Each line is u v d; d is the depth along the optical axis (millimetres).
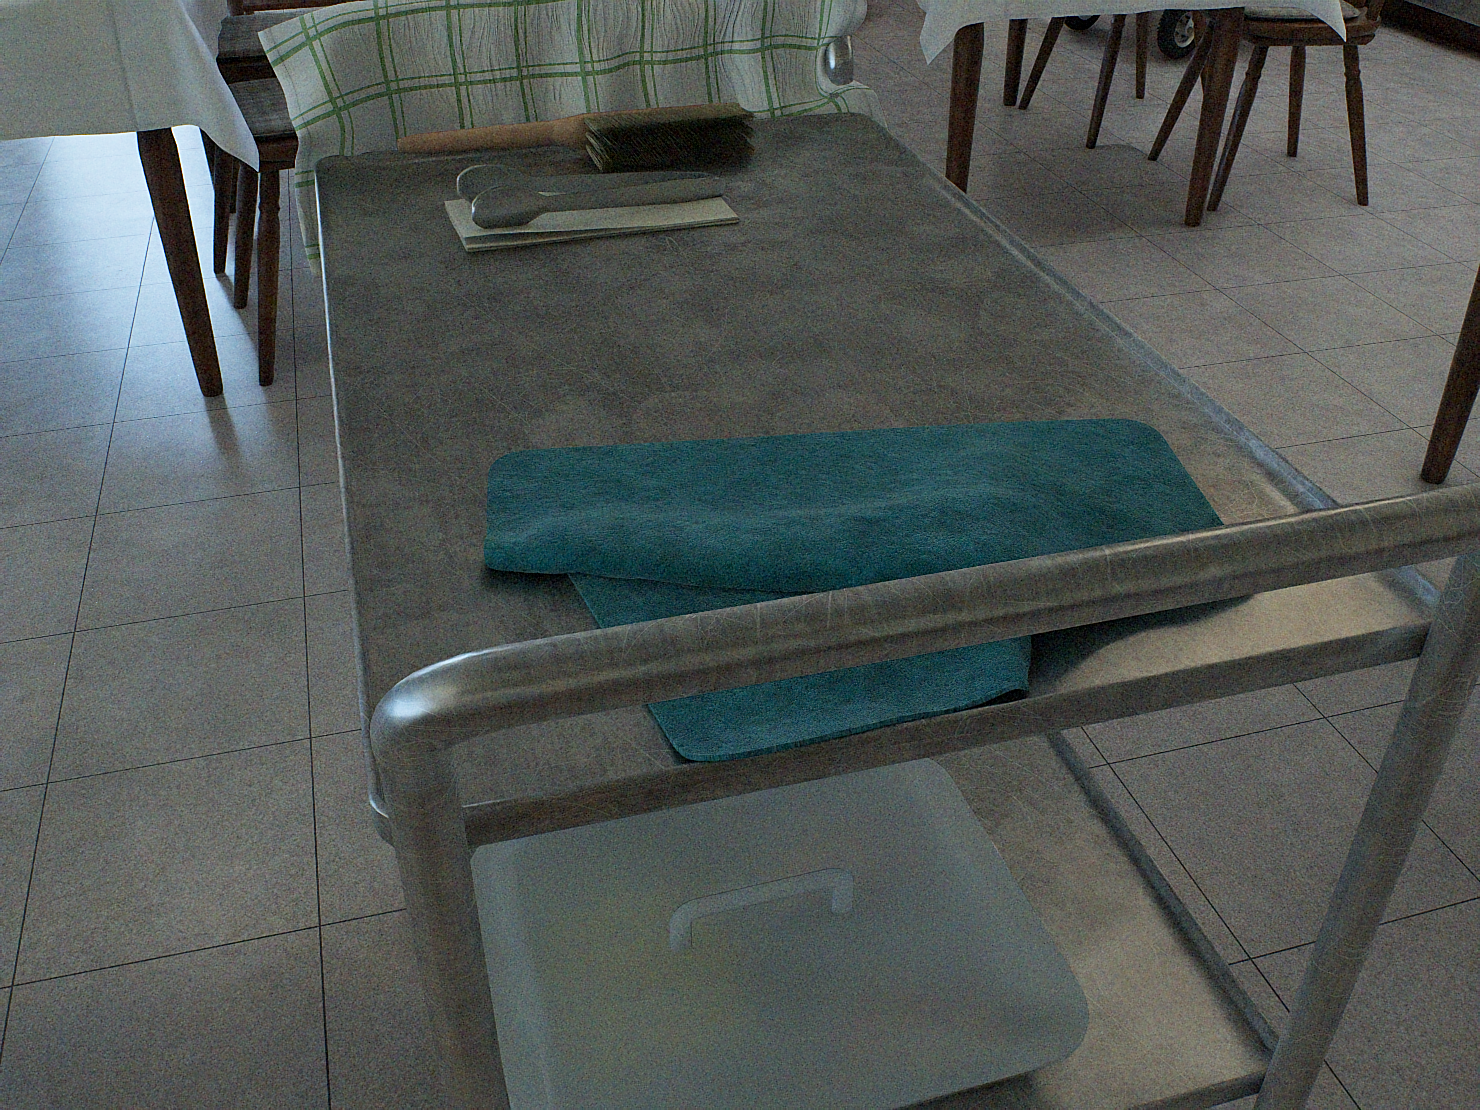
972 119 3045
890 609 426
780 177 1085
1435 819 1694
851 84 1188
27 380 2659
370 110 1104
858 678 567
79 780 1738
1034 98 4279
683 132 1110
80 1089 1368
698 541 627
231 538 2201
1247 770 1767
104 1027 1430
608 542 626
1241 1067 785
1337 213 3464
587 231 976
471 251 953
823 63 1187
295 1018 1444
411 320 861
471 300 886
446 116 1142
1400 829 625
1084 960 849
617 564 619
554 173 1091
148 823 1677
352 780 1744
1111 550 450
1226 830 1679
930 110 4159
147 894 1583
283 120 2462
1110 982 835
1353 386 2667
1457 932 1545
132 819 1682
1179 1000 824
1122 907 885
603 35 1130
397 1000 1465
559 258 945
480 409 764
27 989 1468
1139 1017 814
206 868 1618
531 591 622
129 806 1701
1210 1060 789
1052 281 910
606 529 636
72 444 2451
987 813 955
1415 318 2936
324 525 2234
